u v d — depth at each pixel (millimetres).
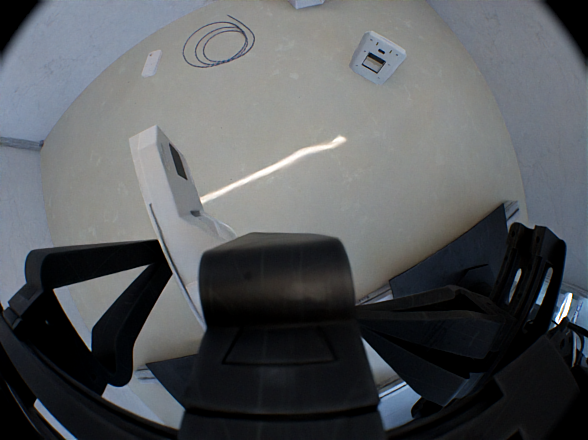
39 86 173
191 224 75
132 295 70
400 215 413
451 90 387
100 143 375
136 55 352
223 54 368
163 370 387
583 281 156
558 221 282
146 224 399
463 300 99
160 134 78
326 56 375
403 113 392
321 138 394
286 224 408
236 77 376
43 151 357
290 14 359
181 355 431
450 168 406
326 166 400
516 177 414
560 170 232
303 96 385
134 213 396
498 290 87
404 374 78
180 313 420
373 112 391
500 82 326
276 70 377
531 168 357
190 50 362
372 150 399
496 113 393
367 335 90
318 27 365
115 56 334
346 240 414
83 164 377
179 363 384
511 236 86
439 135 398
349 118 391
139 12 243
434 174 407
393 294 381
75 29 135
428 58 376
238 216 404
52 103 273
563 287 253
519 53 184
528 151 345
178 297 416
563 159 207
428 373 73
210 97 378
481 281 379
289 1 348
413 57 377
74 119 359
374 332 89
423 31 365
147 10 253
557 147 217
